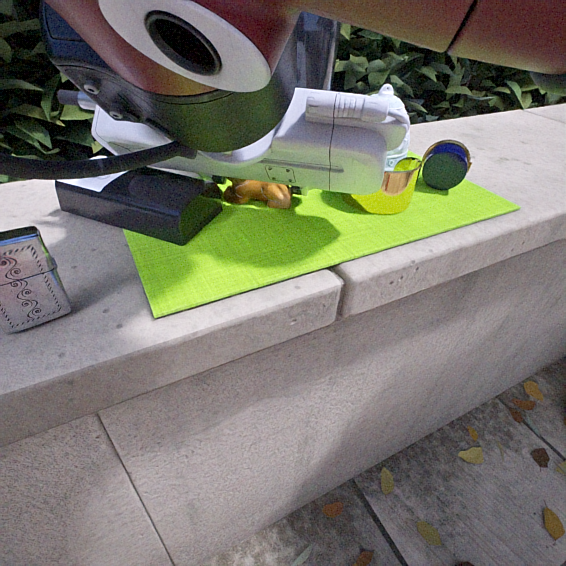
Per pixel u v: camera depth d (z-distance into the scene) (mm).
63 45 148
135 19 90
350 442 559
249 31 82
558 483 696
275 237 288
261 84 95
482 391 751
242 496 486
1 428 193
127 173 295
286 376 355
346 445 558
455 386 640
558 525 636
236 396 335
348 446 565
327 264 265
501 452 732
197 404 314
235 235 288
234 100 148
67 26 148
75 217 307
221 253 269
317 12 79
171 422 312
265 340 254
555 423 791
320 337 341
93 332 213
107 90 165
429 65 801
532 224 338
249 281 246
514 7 56
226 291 238
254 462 440
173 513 420
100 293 238
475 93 900
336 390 426
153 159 182
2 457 246
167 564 508
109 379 208
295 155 228
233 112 155
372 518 640
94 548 382
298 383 374
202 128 164
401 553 602
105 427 279
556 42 61
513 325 587
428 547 609
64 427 257
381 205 316
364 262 275
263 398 360
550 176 414
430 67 781
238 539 588
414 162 328
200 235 286
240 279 247
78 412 212
